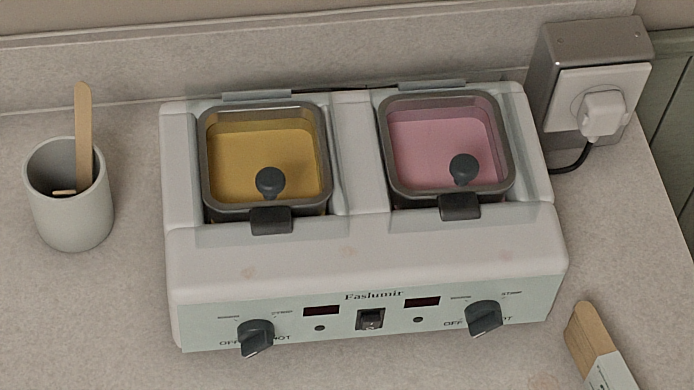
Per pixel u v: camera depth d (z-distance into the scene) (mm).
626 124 1112
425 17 1120
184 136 1001
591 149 1153
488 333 1032
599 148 1154
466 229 966
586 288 1064
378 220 965
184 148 994
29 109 1135
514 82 1059
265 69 1144
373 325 978
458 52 1171
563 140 1133
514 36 1165
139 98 1149
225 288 924
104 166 1002
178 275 926
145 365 995
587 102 1050
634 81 1057
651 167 1145
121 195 1089
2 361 989
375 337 1023
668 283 1072
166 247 948
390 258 946
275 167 924
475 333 983
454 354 1018
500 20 1141
